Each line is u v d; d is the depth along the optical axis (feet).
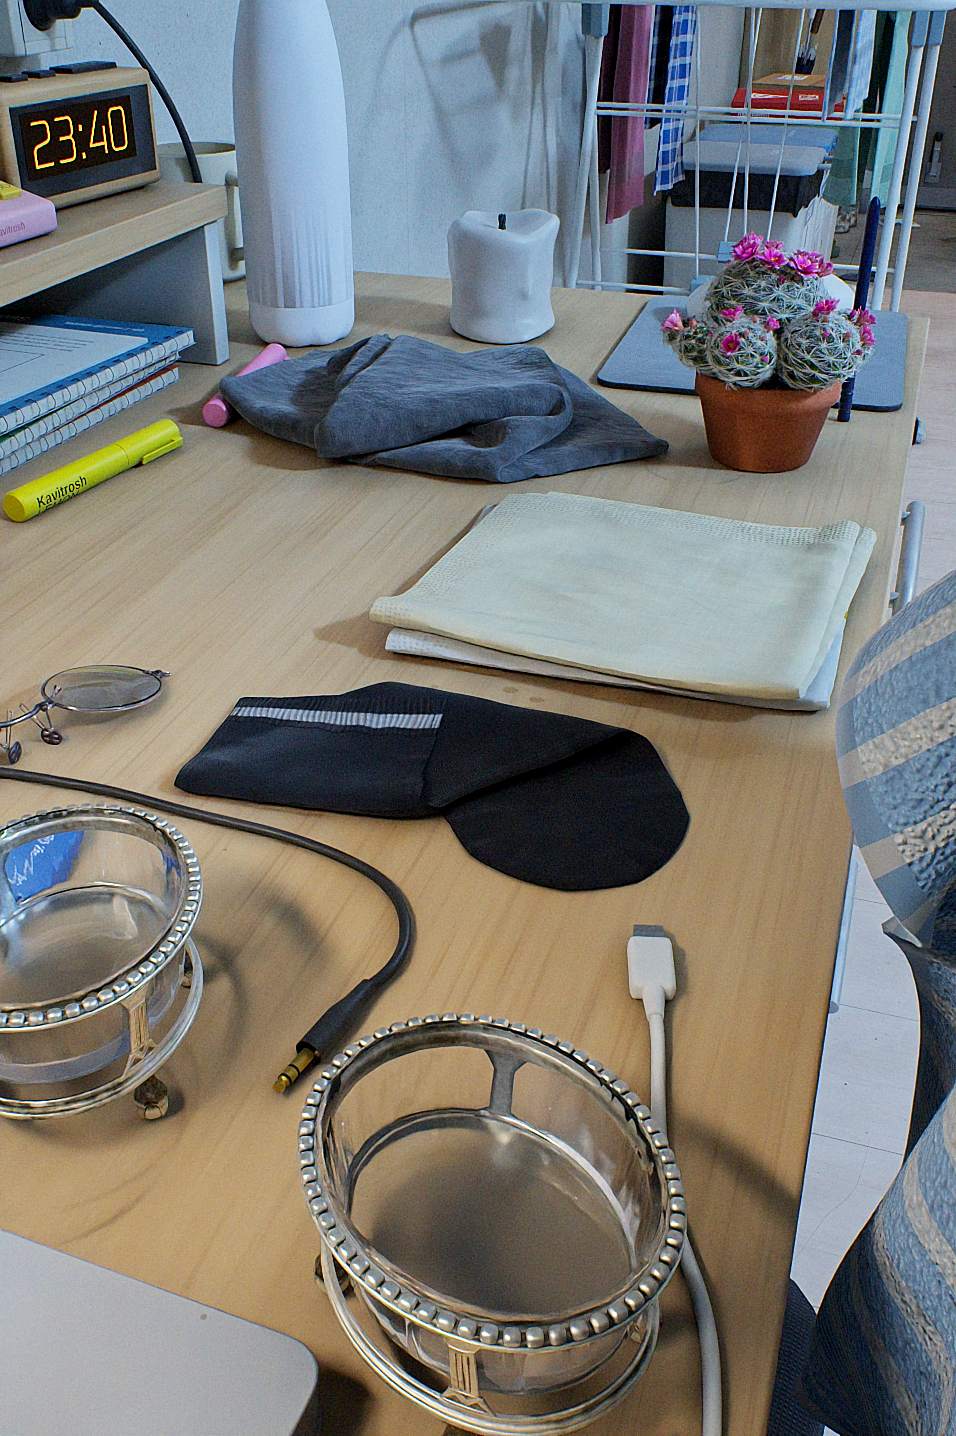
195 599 1.849
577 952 1.228
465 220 2.954
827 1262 3.729
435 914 1.274
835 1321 1.167
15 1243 0.894
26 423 2.254
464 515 2.107
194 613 1.812
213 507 2.131
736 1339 0.897
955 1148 0.967
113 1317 0.847
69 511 2.115
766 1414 0.855
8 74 2.310
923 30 6.392
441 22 5.659
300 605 1.834
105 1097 1.006
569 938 1.245
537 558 1.900
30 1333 0.838
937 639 1.035
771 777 1.476
